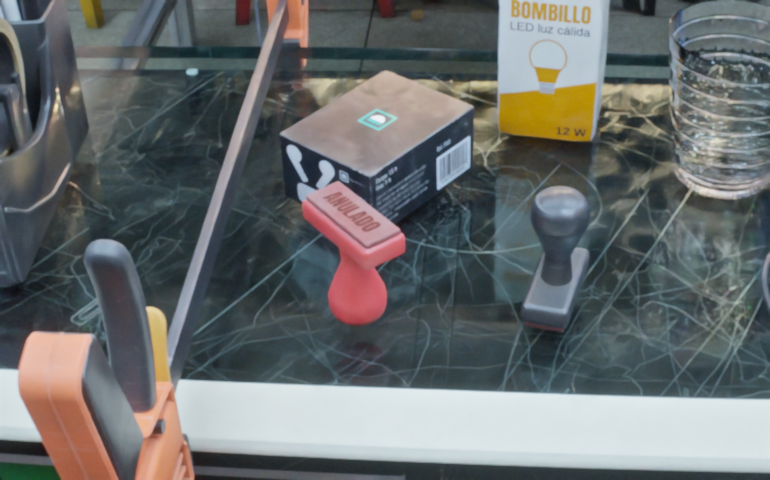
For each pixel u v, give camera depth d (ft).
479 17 9.806
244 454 2.032
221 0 10.167
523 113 2.581
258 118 2.606
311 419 2.012
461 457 1.963
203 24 9.861
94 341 1.490
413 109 2.439
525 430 1.980
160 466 1.806
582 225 2.079
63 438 1.519
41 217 2.379
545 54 2.484
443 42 9.515
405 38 9.578
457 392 2.049
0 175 2.161
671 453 1.931
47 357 1.460
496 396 2.039
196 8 10.076
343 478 2.057
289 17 2.922
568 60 2.480
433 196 2.460
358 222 2.037
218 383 2.080
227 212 2.342
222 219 2.302
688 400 2.017
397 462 2.013
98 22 9.861
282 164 2.431
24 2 2.336
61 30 2.468
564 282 2.169
